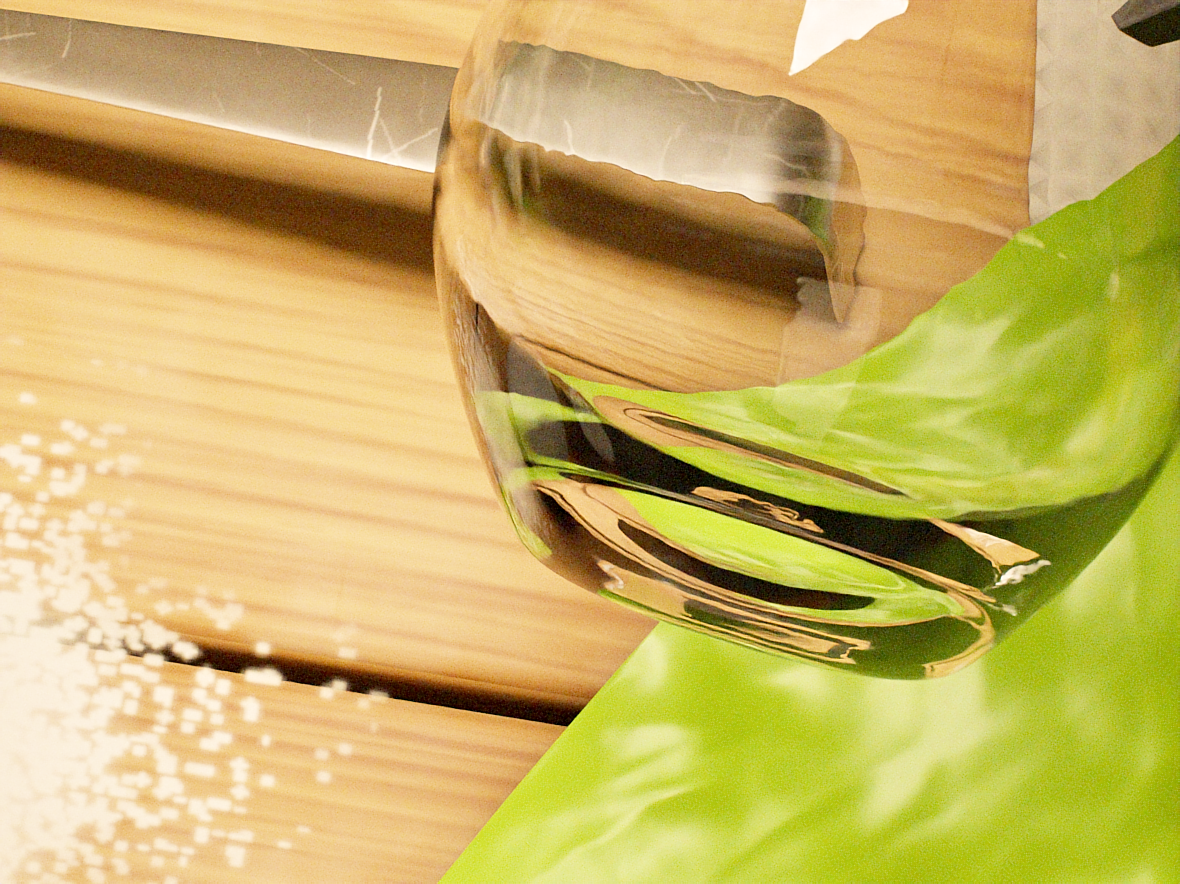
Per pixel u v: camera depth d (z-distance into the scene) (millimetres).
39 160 446
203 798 412
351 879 408
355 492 428
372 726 416
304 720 416
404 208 444
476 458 430
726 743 408
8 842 409
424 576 424
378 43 454
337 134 418
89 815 410
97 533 426
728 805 404
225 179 445
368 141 417
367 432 431
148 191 445
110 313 438
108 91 424
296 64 425
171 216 443
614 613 422
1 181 445
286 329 437
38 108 450
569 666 419
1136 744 406
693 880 399
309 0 456
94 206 444
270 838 410
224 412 432
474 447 430
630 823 402
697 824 402
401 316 438
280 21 455
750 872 401
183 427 431
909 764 410
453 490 428
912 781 410
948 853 406
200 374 434
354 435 431
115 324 437
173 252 441
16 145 447
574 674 419
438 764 414
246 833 409
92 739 415
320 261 441
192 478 429
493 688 420
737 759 408
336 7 456
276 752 414
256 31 454
